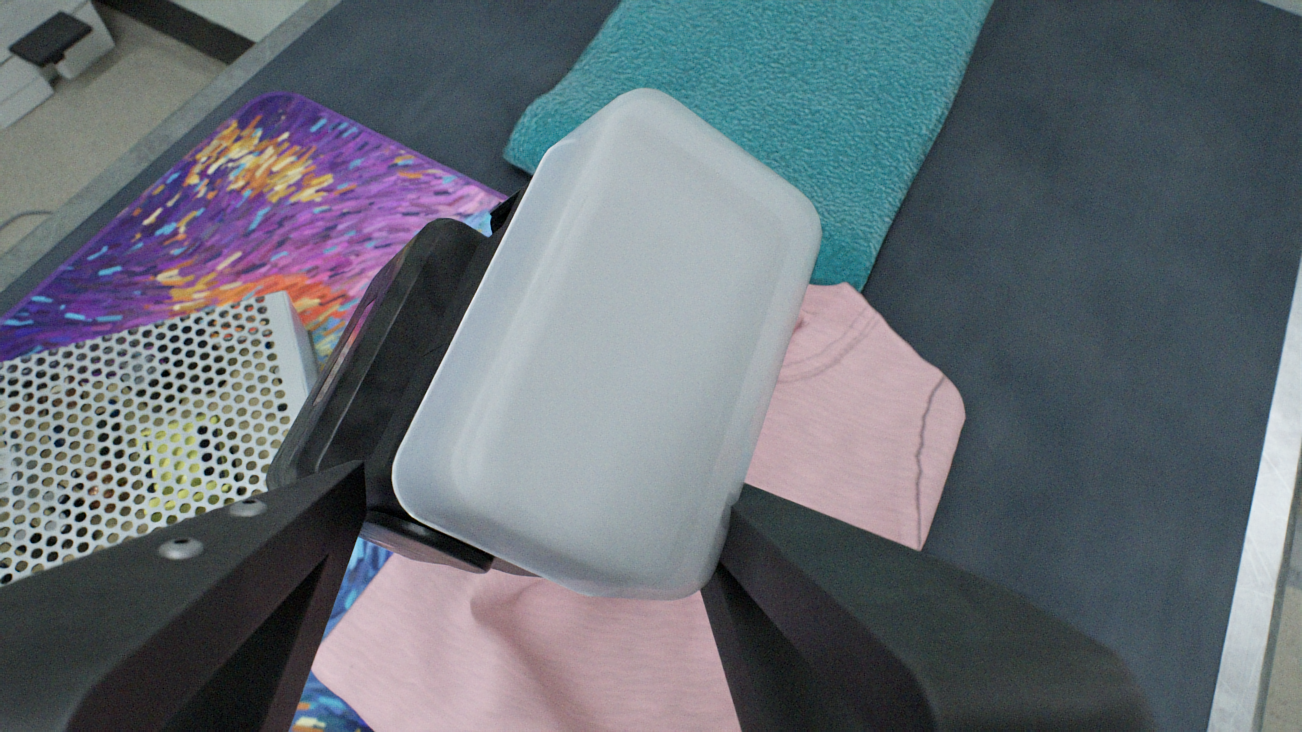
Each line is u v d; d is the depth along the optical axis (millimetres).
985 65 536
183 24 1583
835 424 401
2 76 1448
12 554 313
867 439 398
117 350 356
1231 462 409
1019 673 74
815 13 517
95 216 437
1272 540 396
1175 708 352
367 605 345
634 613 344
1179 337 443
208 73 1598
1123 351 437
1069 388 424
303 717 326
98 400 377
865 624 82
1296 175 506
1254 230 482
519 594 349
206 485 340
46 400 369
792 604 99
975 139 504
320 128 472
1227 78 544
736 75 486
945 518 386
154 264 422
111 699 69
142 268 420
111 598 82
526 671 318
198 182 448
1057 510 391
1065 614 368
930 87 488
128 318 406
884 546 104
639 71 479
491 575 326
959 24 516
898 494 379
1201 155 509
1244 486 403
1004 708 72
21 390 345
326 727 325
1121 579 377
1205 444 413
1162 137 514
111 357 354
